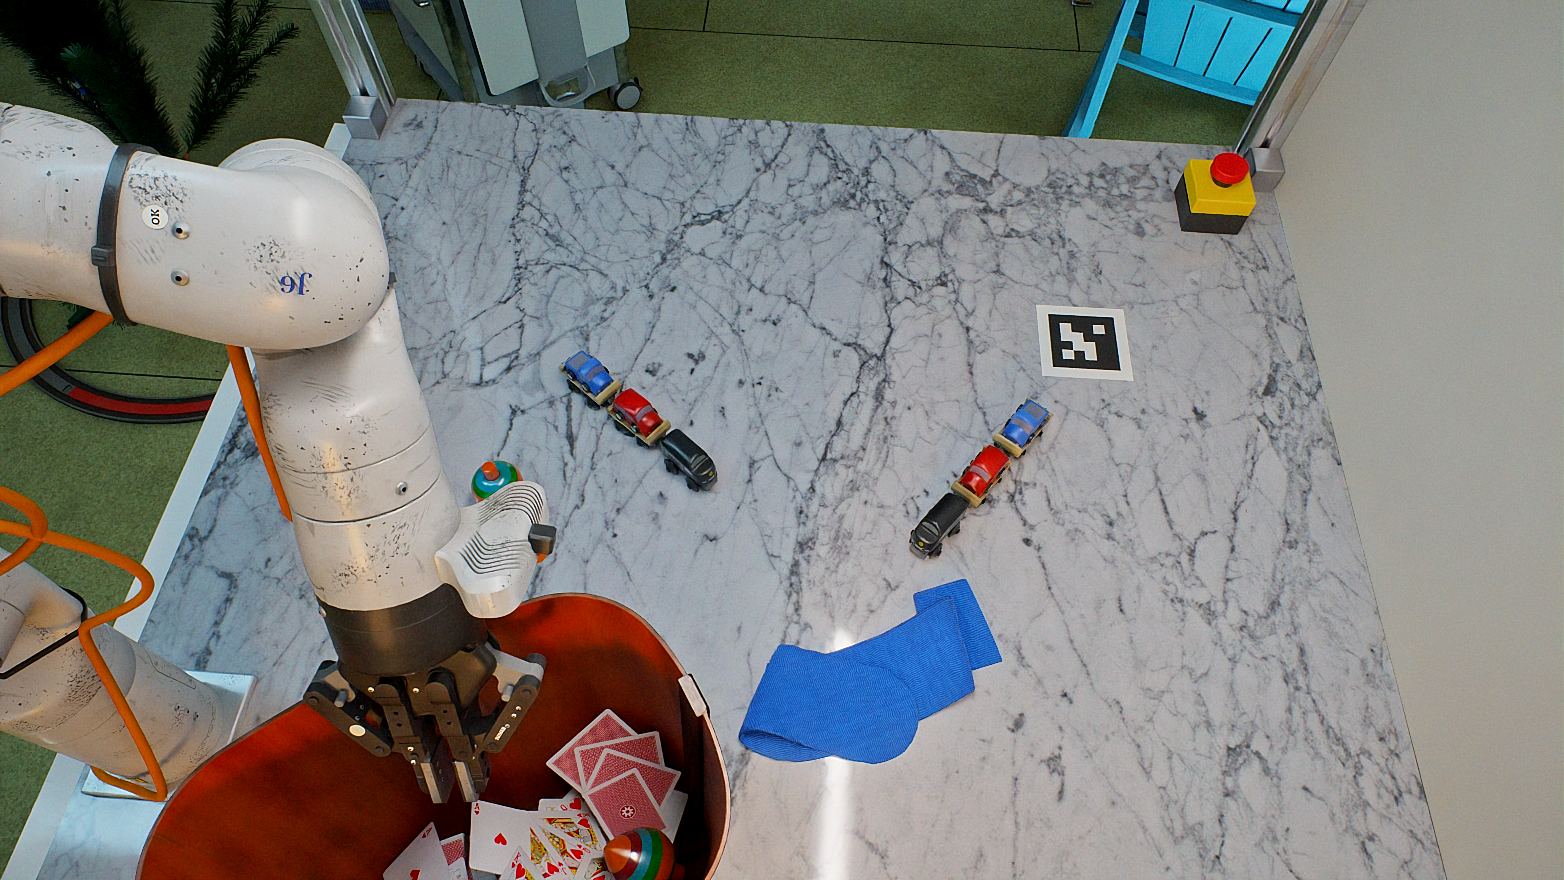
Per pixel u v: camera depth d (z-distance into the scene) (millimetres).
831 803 854
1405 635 904
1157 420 1056
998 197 1221
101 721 732
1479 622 808
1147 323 1123
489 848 700
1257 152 1213
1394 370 948
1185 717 894
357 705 547
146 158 353
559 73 2136
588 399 1045
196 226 356
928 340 1108
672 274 1154
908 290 1145
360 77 1240
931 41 2629
